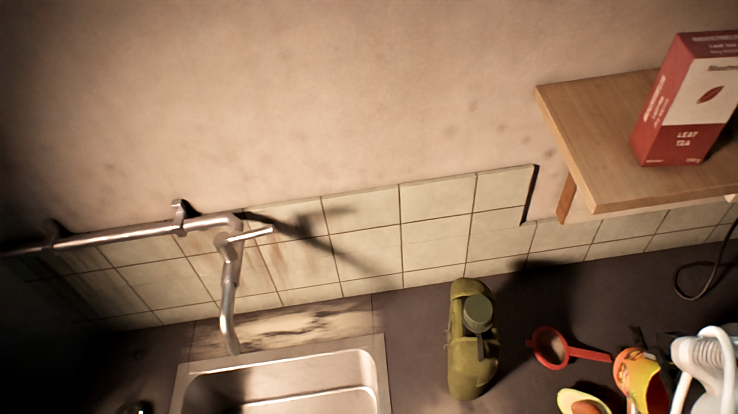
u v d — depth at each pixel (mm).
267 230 626
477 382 697
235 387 962
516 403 812
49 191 688
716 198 803
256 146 669
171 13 516
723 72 433
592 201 507
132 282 857
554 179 793
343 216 786
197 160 676
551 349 859
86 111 595
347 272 911
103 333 977
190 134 640
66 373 1116
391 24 554
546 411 799
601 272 957
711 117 472
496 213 825
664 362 469
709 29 607
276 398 1019
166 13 515
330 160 704
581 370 837
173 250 802
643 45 614
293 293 945
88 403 889
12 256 722
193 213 757
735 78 437
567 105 608
